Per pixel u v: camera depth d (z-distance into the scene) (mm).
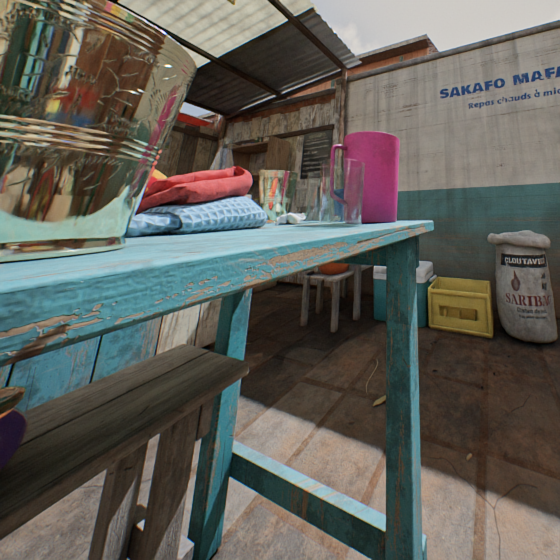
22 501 249
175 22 1913
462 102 2114
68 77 106
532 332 1238
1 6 97
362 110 2517
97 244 116
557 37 1922
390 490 371
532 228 1714
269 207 537
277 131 2887
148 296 90
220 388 426
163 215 233
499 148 1915
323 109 2675
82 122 109
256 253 132
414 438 387
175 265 98
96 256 107
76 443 312
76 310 75
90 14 111
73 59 107
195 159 2947
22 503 247
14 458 294
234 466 537
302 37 2194
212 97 2937
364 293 2090
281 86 2872
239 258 123
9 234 95
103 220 118
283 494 483
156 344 1070
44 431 330
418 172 2135
